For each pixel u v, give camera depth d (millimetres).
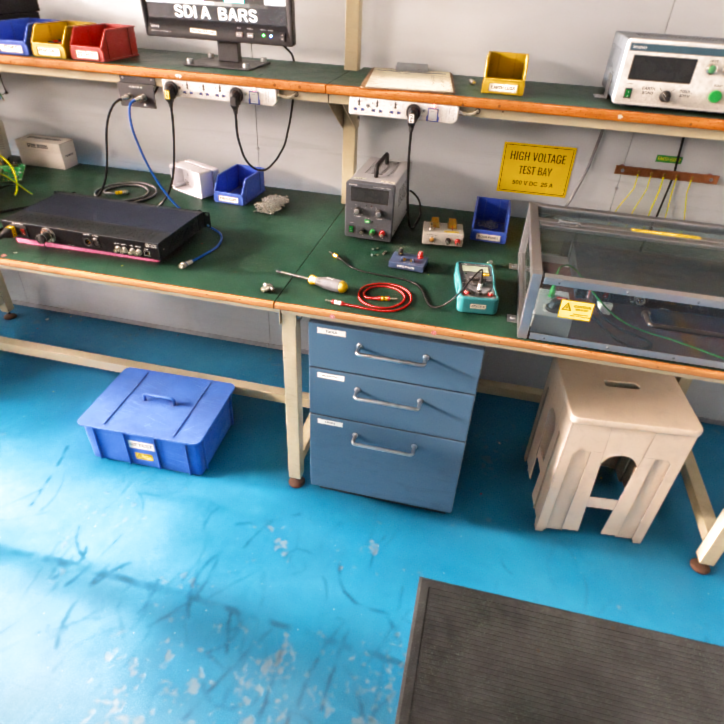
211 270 1365
